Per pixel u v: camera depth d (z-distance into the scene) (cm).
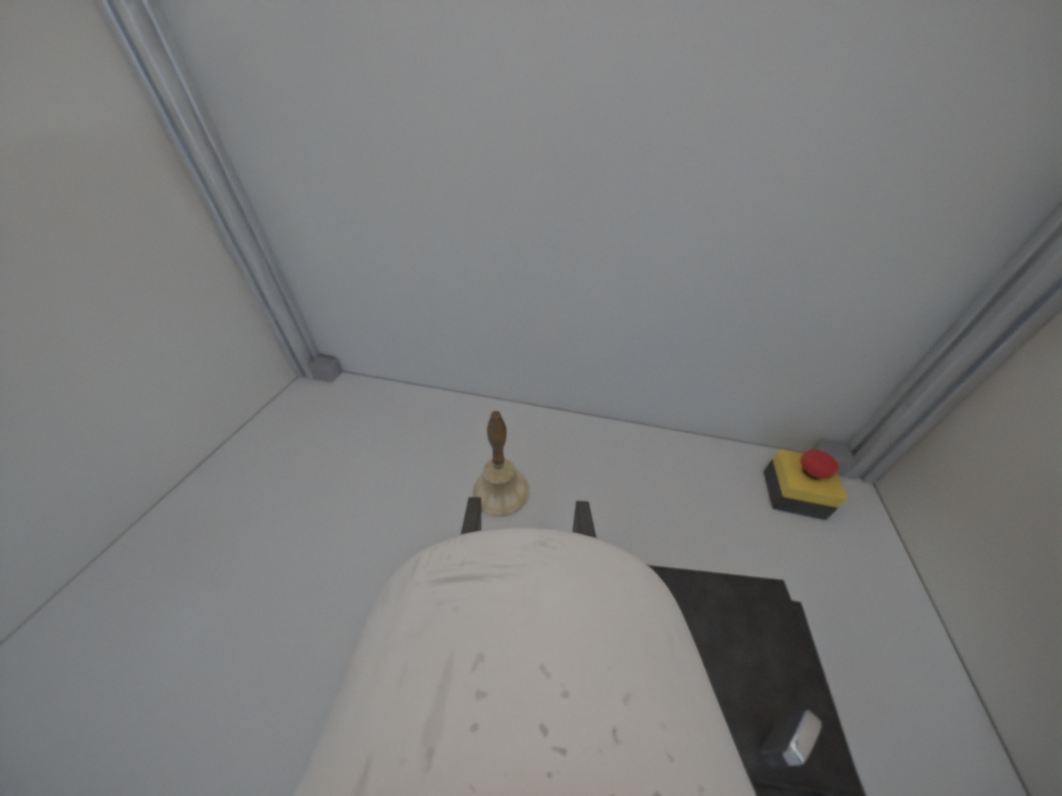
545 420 65.4
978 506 40.2
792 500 50.1
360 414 66.8
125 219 45.2
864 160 35.4
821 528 50.2
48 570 43.8
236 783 33.0
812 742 27.9
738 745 31.9
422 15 36.7
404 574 8.3
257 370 65.9
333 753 5.5
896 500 50.8
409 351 67.5
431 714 5.4
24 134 36.8
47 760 34.2
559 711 5.3
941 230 37.4
